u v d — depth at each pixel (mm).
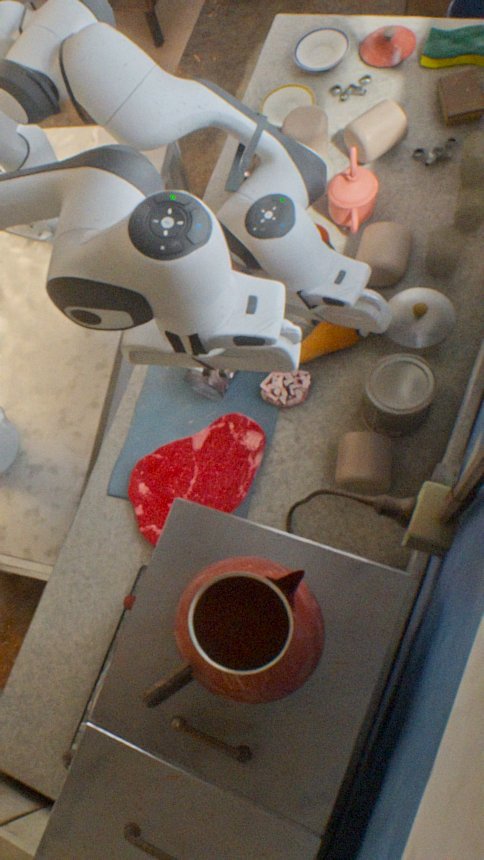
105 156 688
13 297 1642
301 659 637
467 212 1202
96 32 958
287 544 753
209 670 655
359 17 1382
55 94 1039
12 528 1482
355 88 1327
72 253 674
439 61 1276
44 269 1631
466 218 1200
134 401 1337
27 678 1267
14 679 1276
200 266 615
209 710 737
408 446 1137
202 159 2426
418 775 510
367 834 661
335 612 718
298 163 1009
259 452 1206
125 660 783
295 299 1072
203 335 715
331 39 1372
